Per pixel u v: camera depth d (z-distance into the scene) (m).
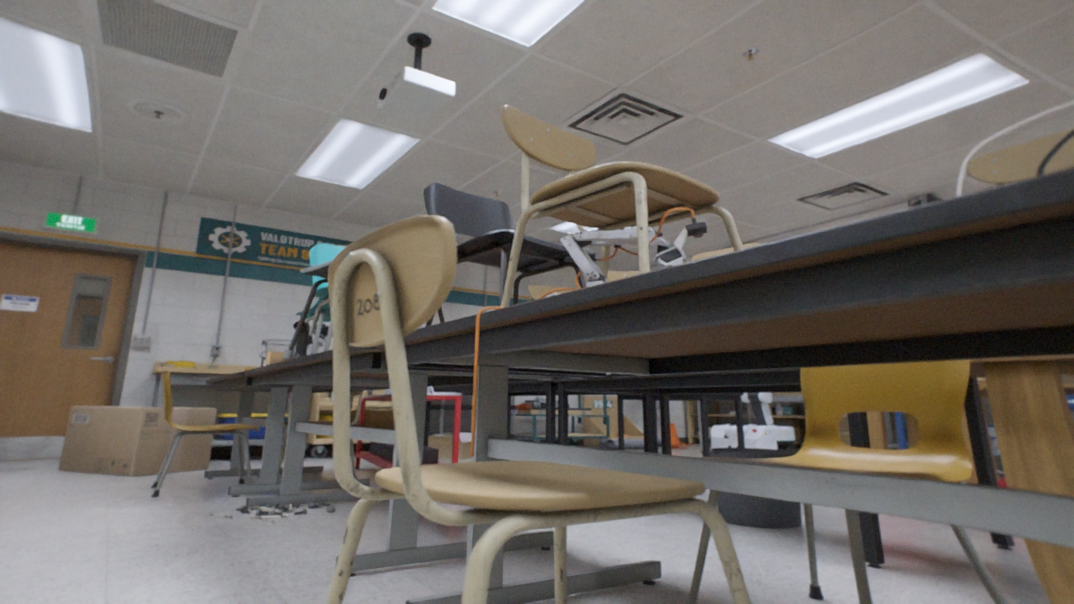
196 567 1.577
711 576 1.551
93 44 3.169
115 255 5.035
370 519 2.278
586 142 1.715
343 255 0.789
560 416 2.995
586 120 3.862
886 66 3.240
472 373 1.792
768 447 5.179
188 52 3.194
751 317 0.612
